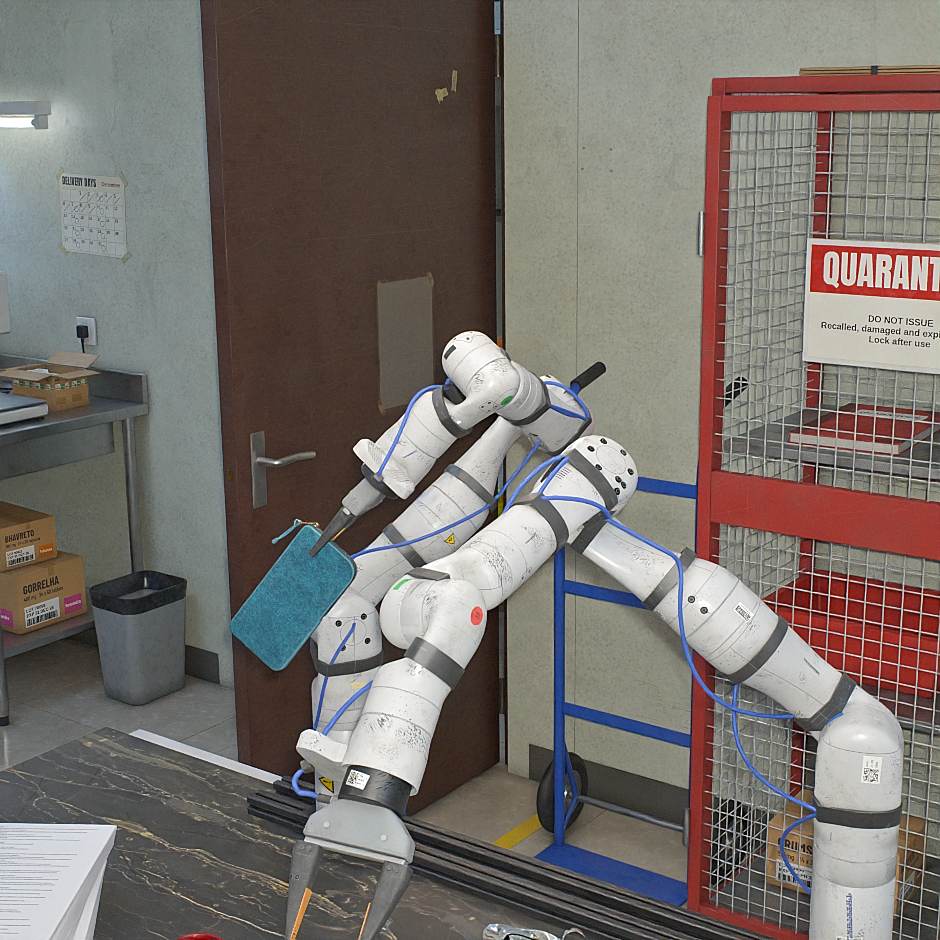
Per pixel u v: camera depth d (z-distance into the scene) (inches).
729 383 134.66
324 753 54.53
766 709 138.90
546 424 81.08
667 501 140.93
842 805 64.95
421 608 56.52
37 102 176.19
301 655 131.91
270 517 126.36
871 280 103.37
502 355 73.99
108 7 172.82
